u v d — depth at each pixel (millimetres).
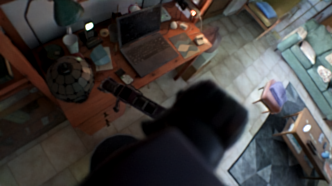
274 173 1869
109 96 856
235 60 2392
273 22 2518
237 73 2299
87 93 626
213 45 1408
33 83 643
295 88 2719
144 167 117
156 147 126
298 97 2643
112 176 108
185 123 169
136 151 120
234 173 1699
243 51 2549
